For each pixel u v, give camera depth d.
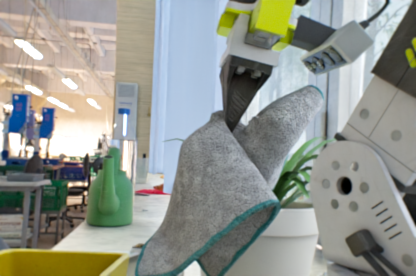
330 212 0.289
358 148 0.274
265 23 0.304
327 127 0.869
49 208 4.724
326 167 0.293
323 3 0.924
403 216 0.249
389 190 0.256
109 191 0.922
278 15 0.305
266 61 0.357
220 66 0.429
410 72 0.252
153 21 4.513
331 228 0.287
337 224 0.284
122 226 1.015
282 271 0.418
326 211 0.291
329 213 0.289
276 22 0.305
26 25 13.330
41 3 8.306
